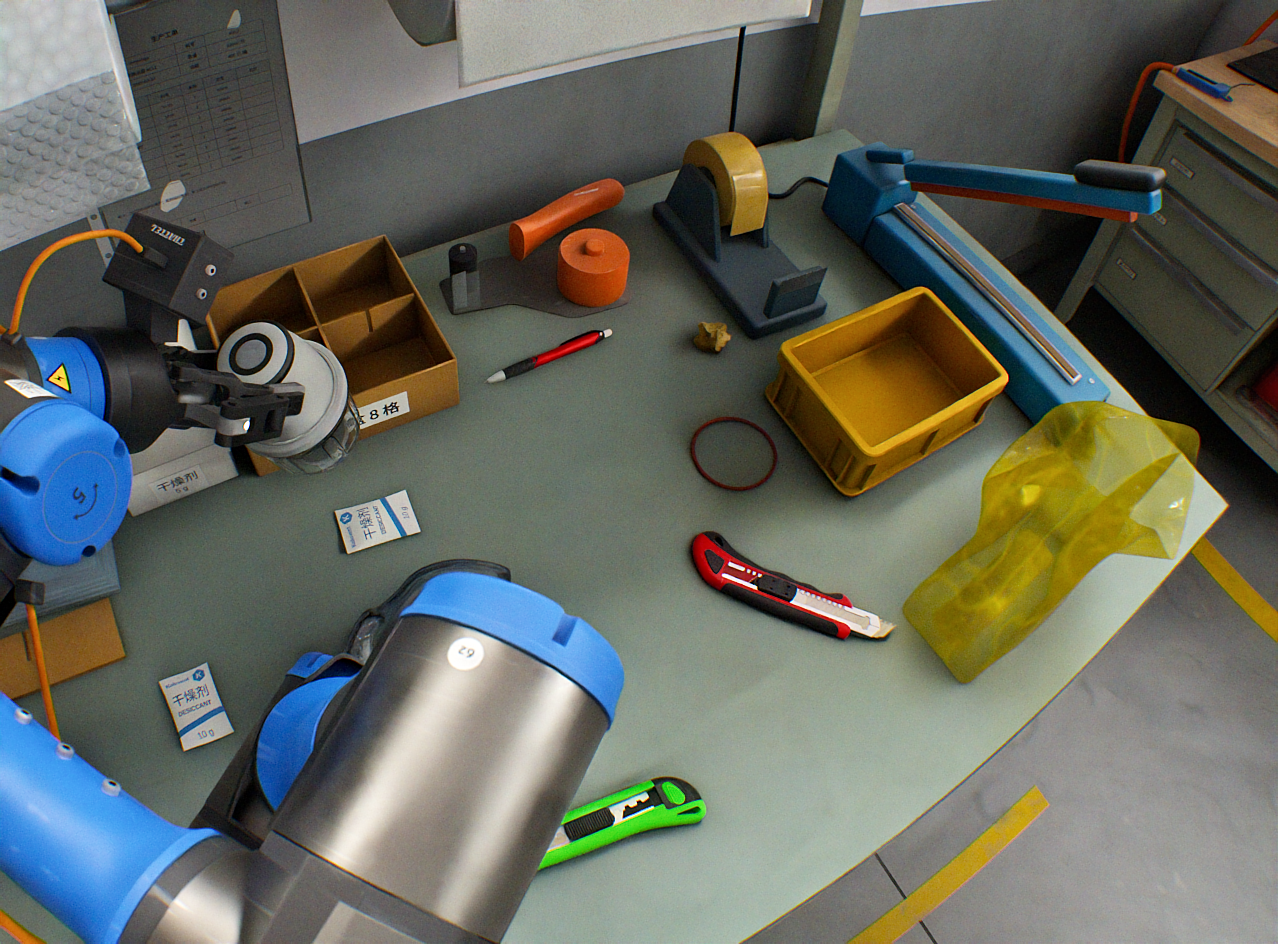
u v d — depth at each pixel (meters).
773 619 0.648
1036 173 0.705
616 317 0.874
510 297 0.891
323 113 0.820
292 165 0.845
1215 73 1.401
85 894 0.178
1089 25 1.388
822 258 0.939
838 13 0.974
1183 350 1.570
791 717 0.590
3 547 0.269
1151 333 1.654
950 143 1.428
